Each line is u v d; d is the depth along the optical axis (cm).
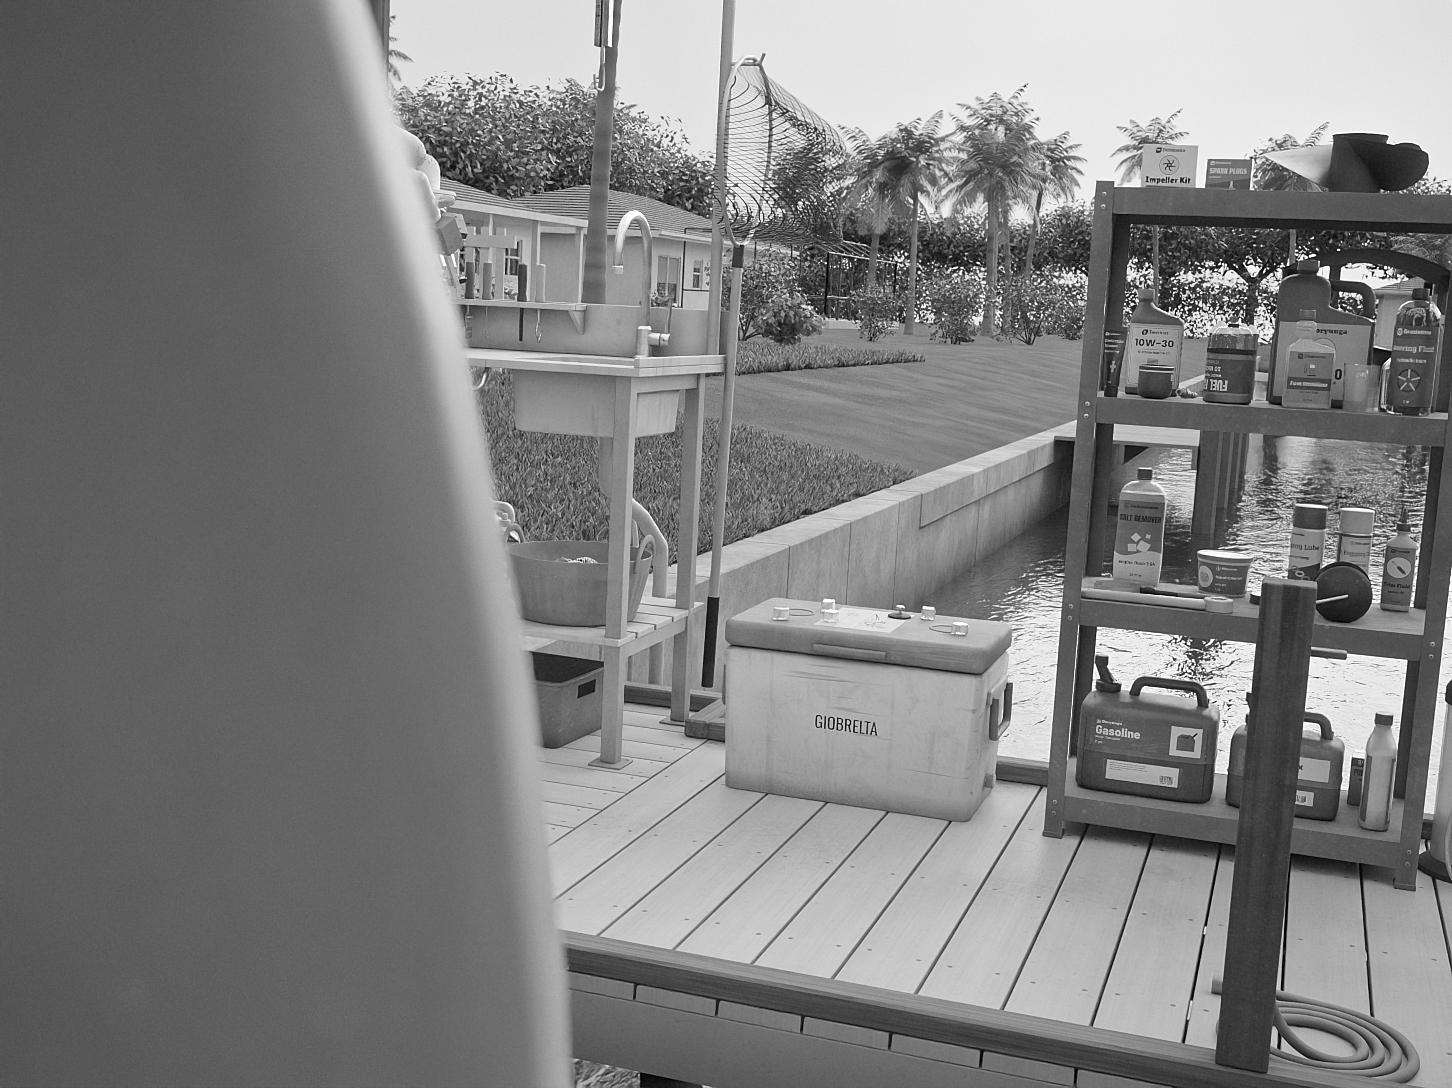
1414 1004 267.6
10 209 21.8
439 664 22.5
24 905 23.5
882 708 352.9
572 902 293.8
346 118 21.4
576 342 430.4
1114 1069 236.2
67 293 21.9
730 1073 256.1
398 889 23.0
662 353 423.0
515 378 385.0
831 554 925.2
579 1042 264.1
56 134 21.5
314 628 22.4
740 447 1178.2
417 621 22.4
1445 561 313.2
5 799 23.3
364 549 22.2
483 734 22.7
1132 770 343.8
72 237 21.8
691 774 377.0
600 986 261.7
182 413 22.1
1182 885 318.9
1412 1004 267.5
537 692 390.9
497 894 23.1
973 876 318.0
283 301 21.7
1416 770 319.4
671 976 257.4
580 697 399.6
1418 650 316.8
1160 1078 234.1
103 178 21.6
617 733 379.4
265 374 21.8
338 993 23.3
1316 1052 241.9
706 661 424.9
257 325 21.7
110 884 23.4
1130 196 324.1
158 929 23.4
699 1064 257.6
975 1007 246.8
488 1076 23.5
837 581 942.9
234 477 22.1
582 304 428.6
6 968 23.7
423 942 23.2
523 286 427.6
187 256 21.7
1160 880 321.2
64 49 21.3
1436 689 316.4
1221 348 329.5
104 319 21.9
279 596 22.4
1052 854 333.5
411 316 21.9
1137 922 298.0
